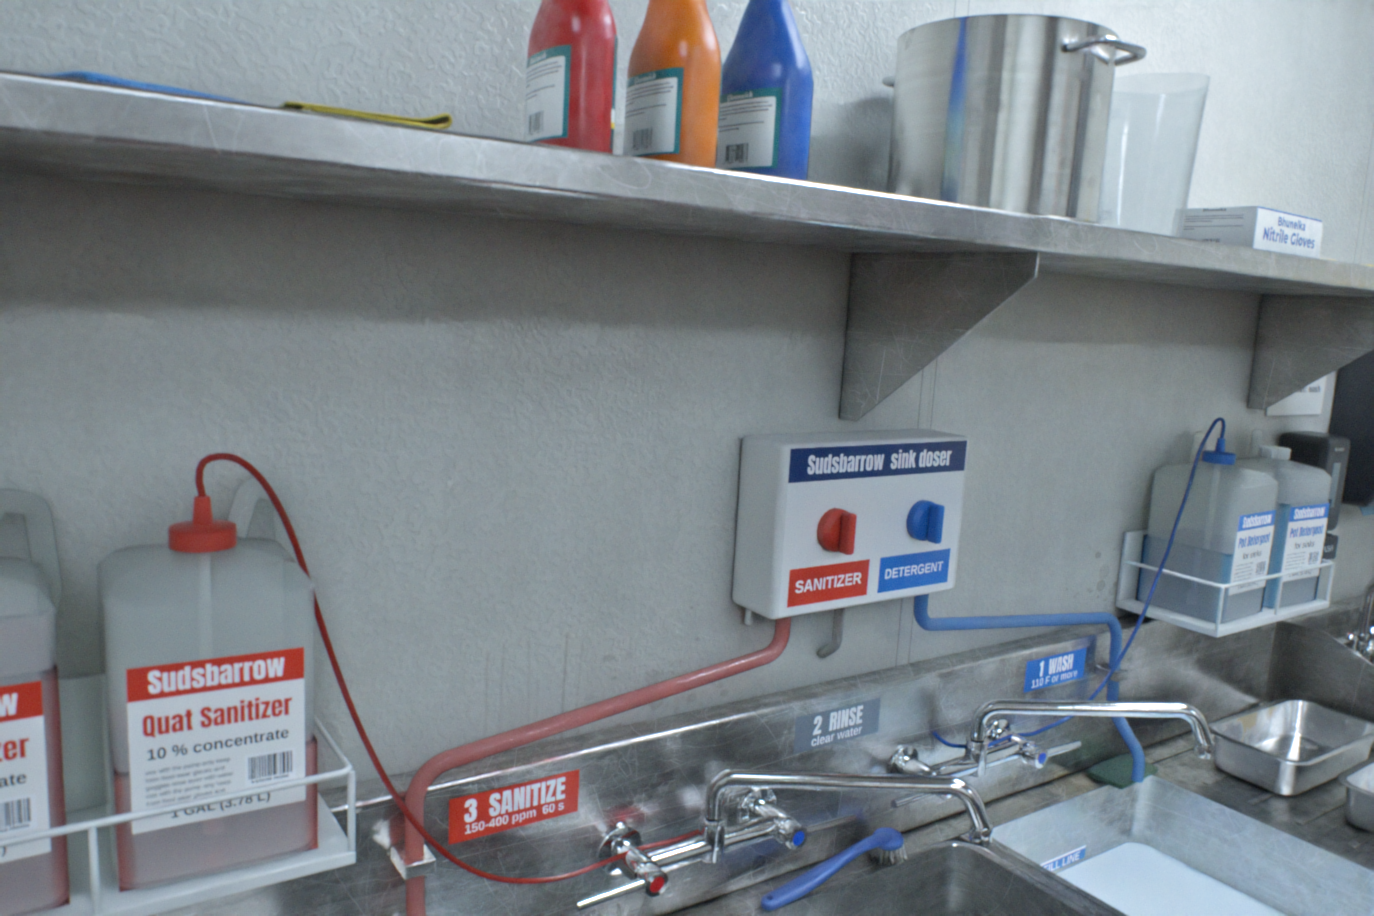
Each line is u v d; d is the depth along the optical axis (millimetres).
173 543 803
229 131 601
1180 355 1741
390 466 999
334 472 969
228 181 762
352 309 954
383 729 1038
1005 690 1540
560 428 1097
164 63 836
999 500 1530
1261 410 1926
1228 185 1742
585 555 1140
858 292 1278
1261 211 1377
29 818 719
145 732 754
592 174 738
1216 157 1708
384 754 1043
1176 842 1664
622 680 1195
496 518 1072
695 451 1201
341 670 1004
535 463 1087
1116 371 1644
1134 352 1663
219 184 792
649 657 1212
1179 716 1381
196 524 815
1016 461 1537
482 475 1055
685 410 1184
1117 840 1694
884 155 1292
